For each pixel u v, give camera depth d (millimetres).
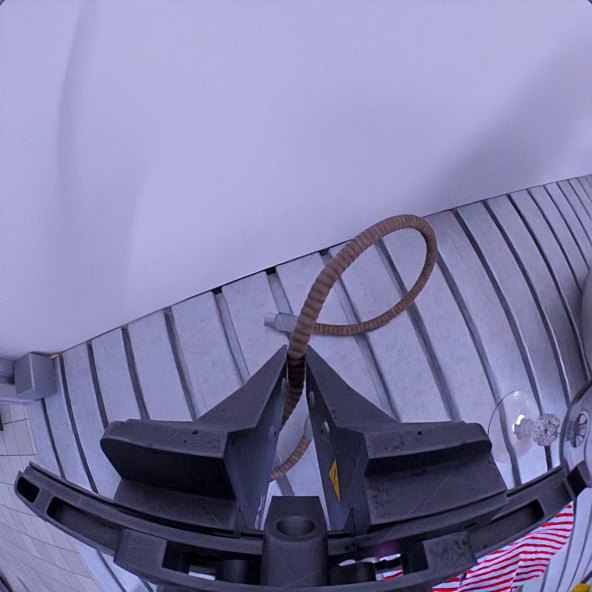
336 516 69
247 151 114
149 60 57
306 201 165
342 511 62
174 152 98
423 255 229
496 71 88
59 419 197
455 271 224
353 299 221
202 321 221
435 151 152
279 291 238
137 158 92
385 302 219
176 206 128
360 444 51
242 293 226
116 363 213
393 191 185
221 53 66
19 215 78
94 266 138
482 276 222
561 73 76
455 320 212
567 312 211
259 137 109
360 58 81
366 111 110
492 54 76
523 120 130
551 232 233
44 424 195
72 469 182
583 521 119
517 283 218
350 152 136
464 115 123
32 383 173
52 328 173
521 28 53
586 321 177
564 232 233
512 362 198
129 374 211
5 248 86
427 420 191
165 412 201
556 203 247
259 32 62
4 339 146
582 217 240
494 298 215
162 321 222
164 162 101
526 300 213
